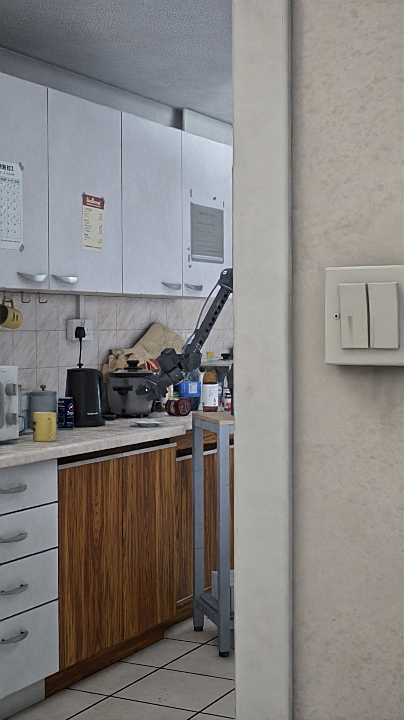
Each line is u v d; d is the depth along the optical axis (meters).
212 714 3.515
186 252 4.895
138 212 4.528
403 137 0.955
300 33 0.997
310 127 0.995
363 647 0.984
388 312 0.933
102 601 3.863
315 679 1.006
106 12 3.766
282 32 0.990
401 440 0.963
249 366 1.014
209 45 4.215
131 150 4.475
